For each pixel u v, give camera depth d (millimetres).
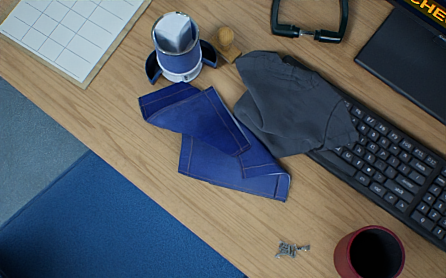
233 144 981
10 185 1734
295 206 977
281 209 975
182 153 975
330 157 979
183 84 1025
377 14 1074
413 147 985
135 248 1232
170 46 980
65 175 1281
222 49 1033
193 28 966
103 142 1008
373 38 1045
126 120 1018
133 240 1235
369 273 940
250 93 992
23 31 1059
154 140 1008
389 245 900
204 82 1038
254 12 1075
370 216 972
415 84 1021
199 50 978
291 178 990
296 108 991
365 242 953
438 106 1010
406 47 1040
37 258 1222
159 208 1244
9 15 1068
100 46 1051
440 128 1014
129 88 1035
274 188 981
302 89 998
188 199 980
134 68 1045
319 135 980
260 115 974
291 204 978
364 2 1080
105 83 1037
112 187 1254
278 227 967
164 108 1002
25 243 1231
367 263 944
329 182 988
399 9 959
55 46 1051
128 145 1006
